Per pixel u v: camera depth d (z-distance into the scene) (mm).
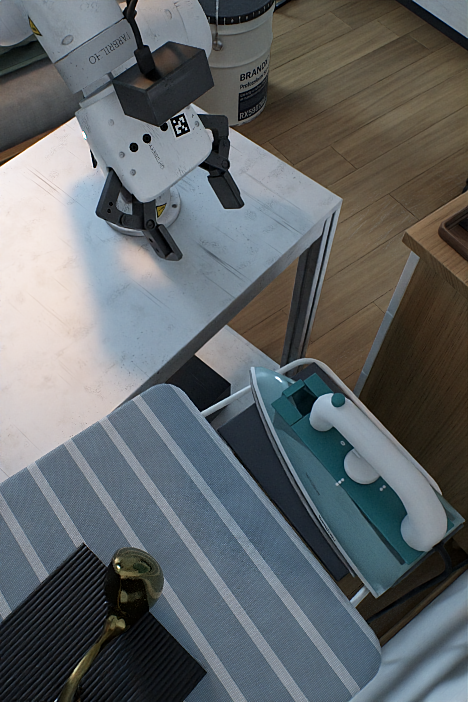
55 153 1062
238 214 1004
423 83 2347
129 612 578
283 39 2459
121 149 569
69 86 562
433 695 604
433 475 1330
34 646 601
